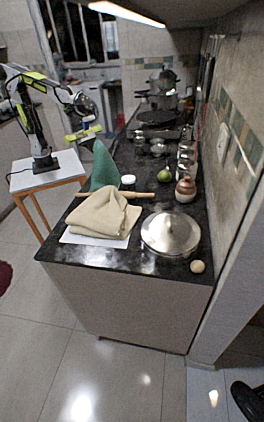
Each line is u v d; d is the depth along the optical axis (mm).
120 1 296
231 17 657
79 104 753
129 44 1977
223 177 581
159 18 713
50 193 2486
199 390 1025
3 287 1536
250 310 583
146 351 1167
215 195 671
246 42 468
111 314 884
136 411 982
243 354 1127
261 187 339
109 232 682
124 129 1577
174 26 1489
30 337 1263
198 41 1863
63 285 777
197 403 989
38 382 1091
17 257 1755
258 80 373
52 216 2148
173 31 1851
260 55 373
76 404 1015
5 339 1264
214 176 716
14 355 1194
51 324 1314
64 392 1053
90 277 687
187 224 640
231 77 587
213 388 1027
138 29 1890
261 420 810
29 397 1046
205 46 1478
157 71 1531
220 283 546
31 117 929
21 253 1787
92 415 981
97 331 1102
